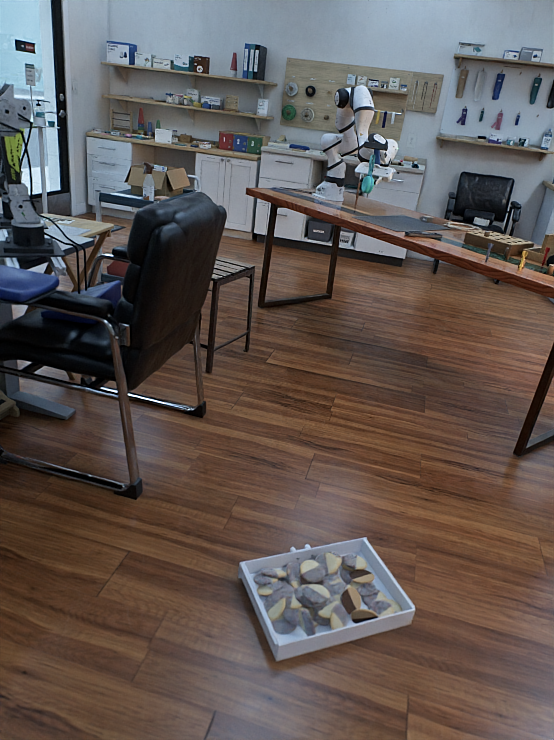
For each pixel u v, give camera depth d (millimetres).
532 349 3740
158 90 5804
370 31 5122
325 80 5355
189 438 2311
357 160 5027
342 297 4302
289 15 5235
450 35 4980
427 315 4140
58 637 1425
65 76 5192
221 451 2253
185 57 5415
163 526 1829
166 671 1375
